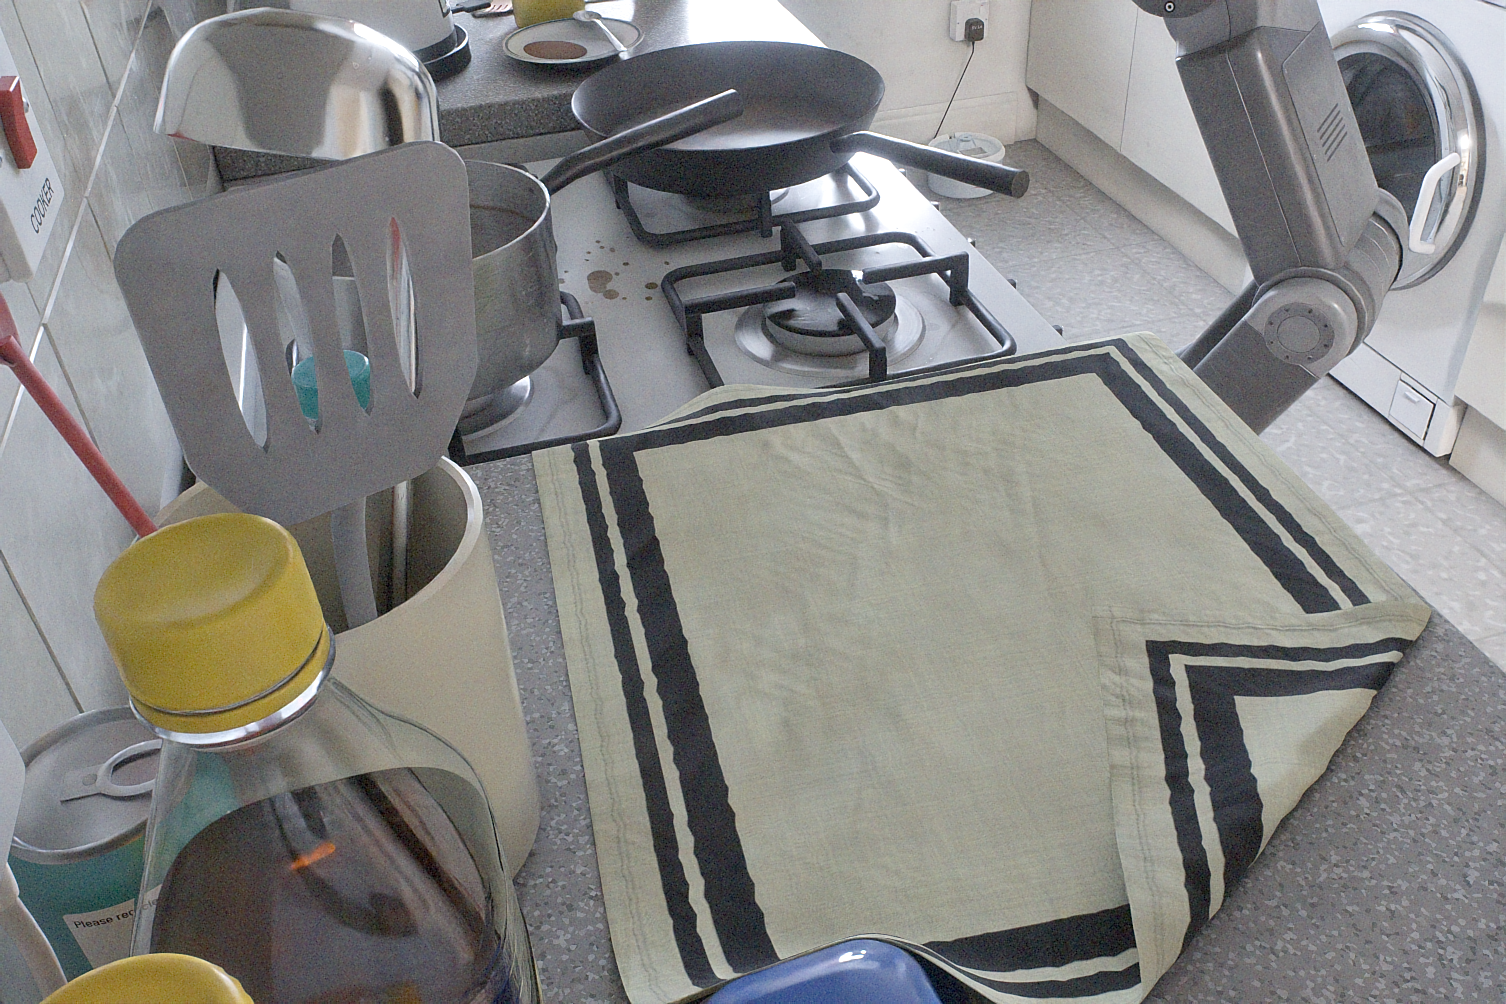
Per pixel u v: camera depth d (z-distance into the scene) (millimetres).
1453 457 2205
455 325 321
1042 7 3190
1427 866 497
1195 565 642
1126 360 800
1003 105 3372
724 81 1229
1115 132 2976
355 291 757
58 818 357
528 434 862
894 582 643
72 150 694
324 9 1225
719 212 1129
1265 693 569
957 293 965
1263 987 460
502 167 880
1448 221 2023
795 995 398
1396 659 575
